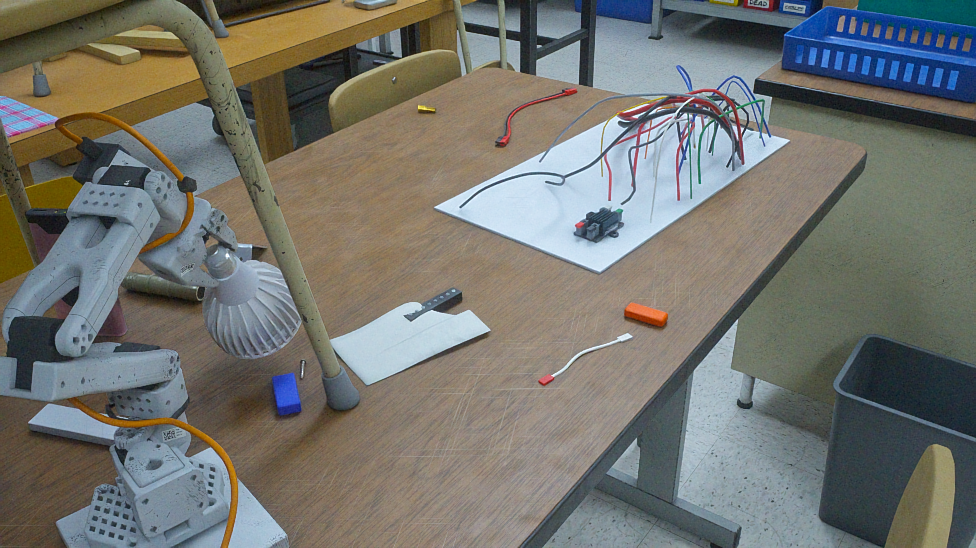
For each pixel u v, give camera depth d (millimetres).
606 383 875
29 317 577
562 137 1420
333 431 820
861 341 1647
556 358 912
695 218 1172
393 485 759
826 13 1808
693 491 1767
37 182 3097
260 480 767
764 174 1287
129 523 680
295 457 791
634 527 1689
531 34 2665
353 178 1299
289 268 763
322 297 1020
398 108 1546
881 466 1545
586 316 977
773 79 1616
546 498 743
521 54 2710
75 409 838
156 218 649
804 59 1630
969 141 1471
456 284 1040
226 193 1263
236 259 810
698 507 1645
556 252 1093
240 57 1821
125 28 594
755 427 1928
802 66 1639
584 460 782
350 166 1337
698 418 1958
